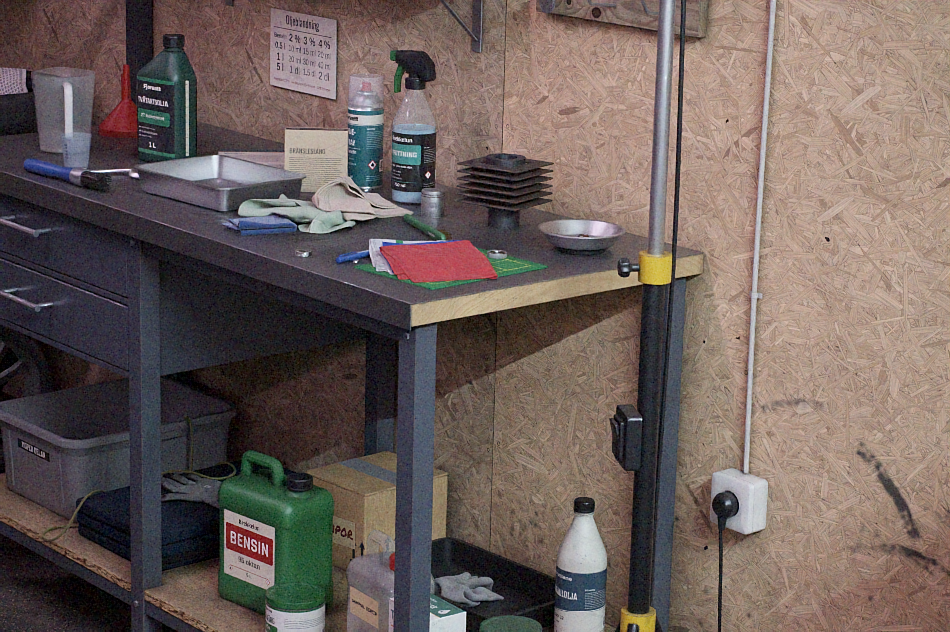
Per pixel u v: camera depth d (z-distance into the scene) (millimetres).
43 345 5373
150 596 4033
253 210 3825
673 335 3700
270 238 3689
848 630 3558
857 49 3383
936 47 3272
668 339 3291
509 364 4091
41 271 4163
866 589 3518
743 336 3642
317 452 4583
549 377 4013
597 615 3806
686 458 3780
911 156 3334
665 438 3738
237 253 3620
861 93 3389
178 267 3983
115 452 4375
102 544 4241
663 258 3229
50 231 4111
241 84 4606
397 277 3441
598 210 3858
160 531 4042
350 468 4226
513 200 3757
